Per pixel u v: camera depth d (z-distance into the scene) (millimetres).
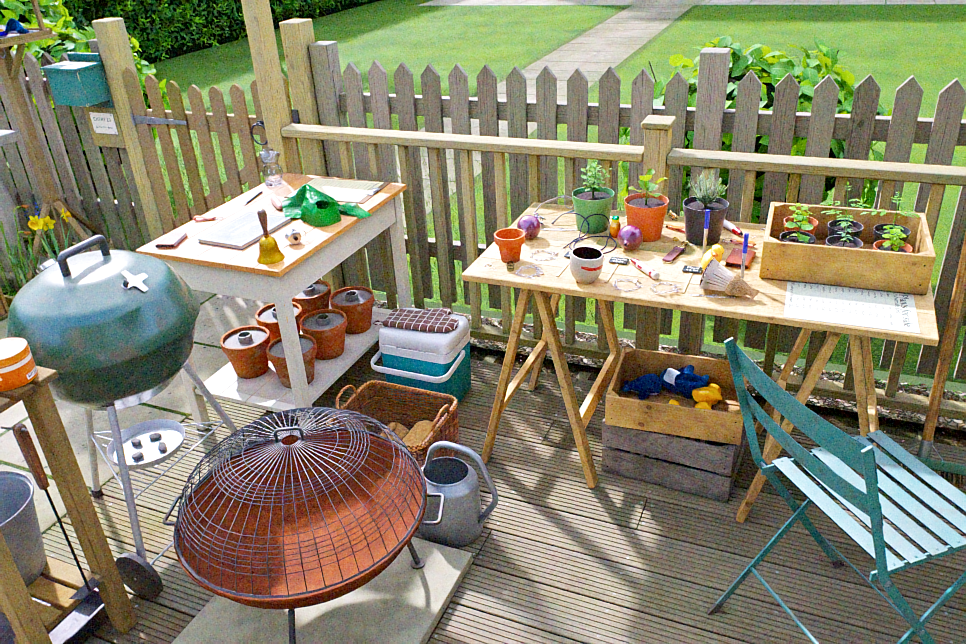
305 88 3280
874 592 2070
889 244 2019
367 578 1755
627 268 2214
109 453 2301
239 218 2697
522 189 3154
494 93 3012
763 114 2684
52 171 4220
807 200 2735
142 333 1985
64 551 2371
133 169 3897
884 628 1971
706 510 2372
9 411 3055
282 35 3207
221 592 1704
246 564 1966
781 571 2153
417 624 2017
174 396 3084
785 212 2292
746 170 2468
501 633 2021
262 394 2739
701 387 2510
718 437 2323
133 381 2028
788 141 2669
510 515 2401
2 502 2027
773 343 2698
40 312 1938
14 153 4274
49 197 3937
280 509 2128
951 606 2020
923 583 2087
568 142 2699
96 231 4233
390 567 2193
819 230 2281
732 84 3287
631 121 2852
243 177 3660
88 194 4188
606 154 2600
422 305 3250
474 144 2775
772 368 2744
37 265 4039
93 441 2449
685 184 3432
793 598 2071
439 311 2895
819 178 2686
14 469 2731
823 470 1507
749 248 2287
